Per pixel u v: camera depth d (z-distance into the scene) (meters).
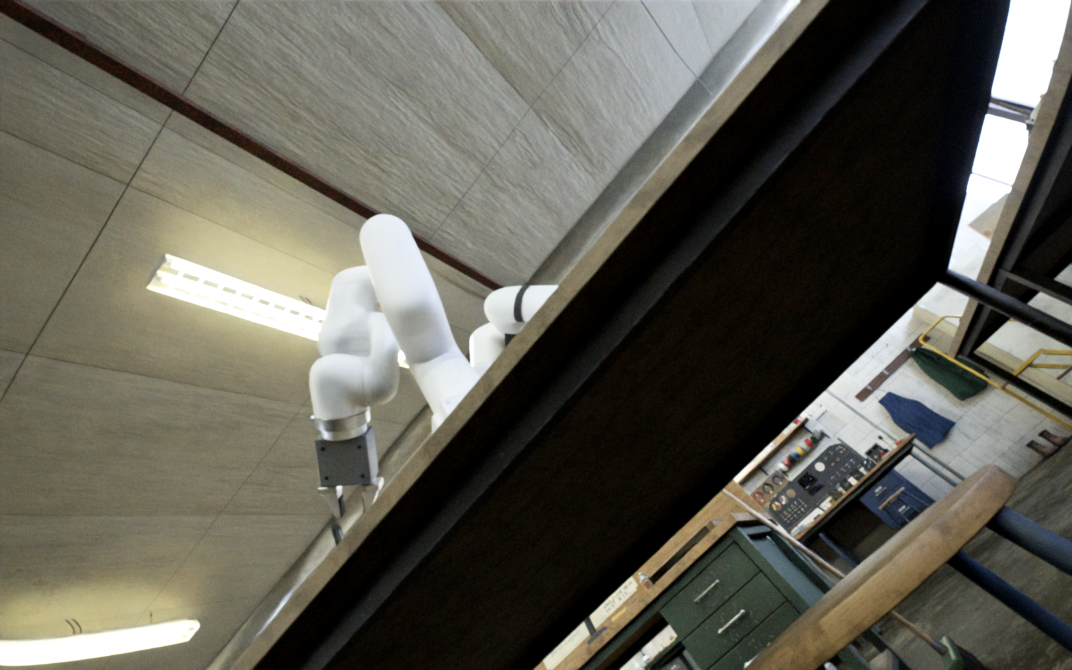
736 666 1.780
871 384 6.058
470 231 3.217
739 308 0.592
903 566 0.335
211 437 3.117
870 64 0.369
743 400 0.830
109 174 2.051
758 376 0.793
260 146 2.154
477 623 0.807
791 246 0.564
